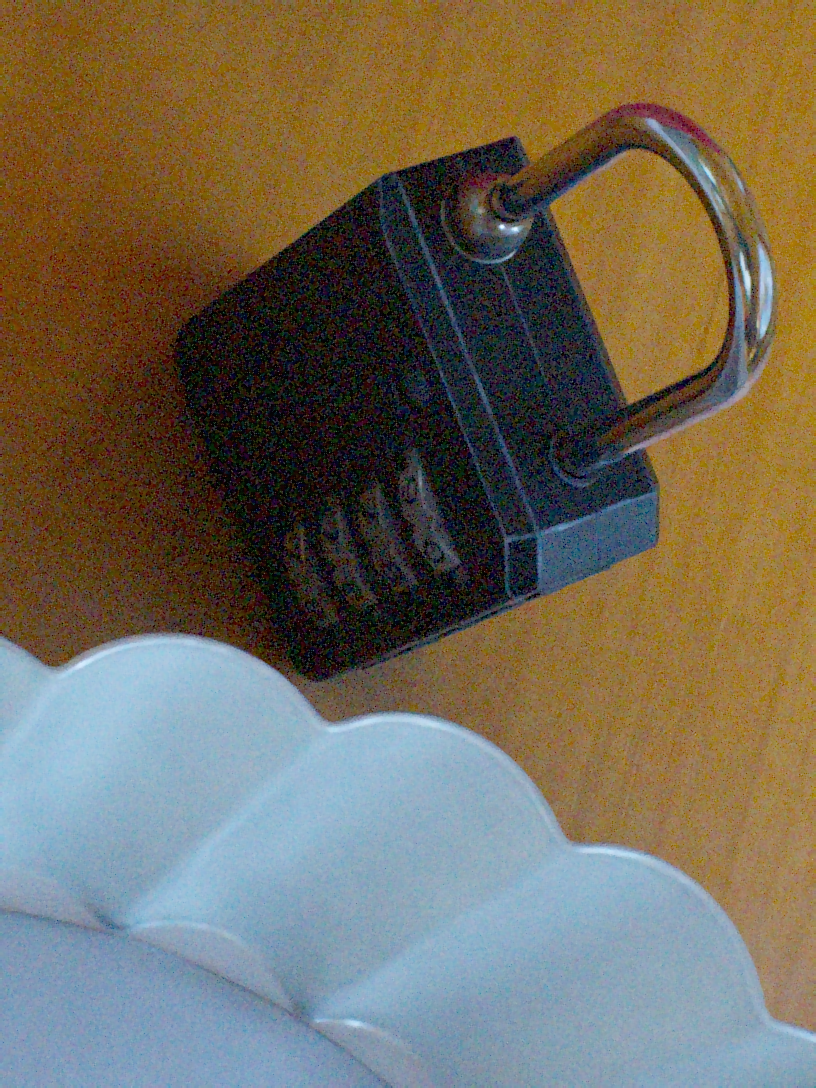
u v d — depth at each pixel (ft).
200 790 0.710
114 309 0.803
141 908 0.752
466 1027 0.773
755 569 0.870
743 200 0.617
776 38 0.912
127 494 0.793
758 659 0.864
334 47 0.848
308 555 0.770
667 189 0.884
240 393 0.776
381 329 0.708
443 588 0.722
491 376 0.692
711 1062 0.727
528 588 0.695
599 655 0.842
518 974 0.751
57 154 0.805
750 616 0.866
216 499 0.804
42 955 0.748
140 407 0.800
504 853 0.707
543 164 0.664
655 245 0.879
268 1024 0.768
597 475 0.696
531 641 0.834
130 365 0.801
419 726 0.687
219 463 0.797
